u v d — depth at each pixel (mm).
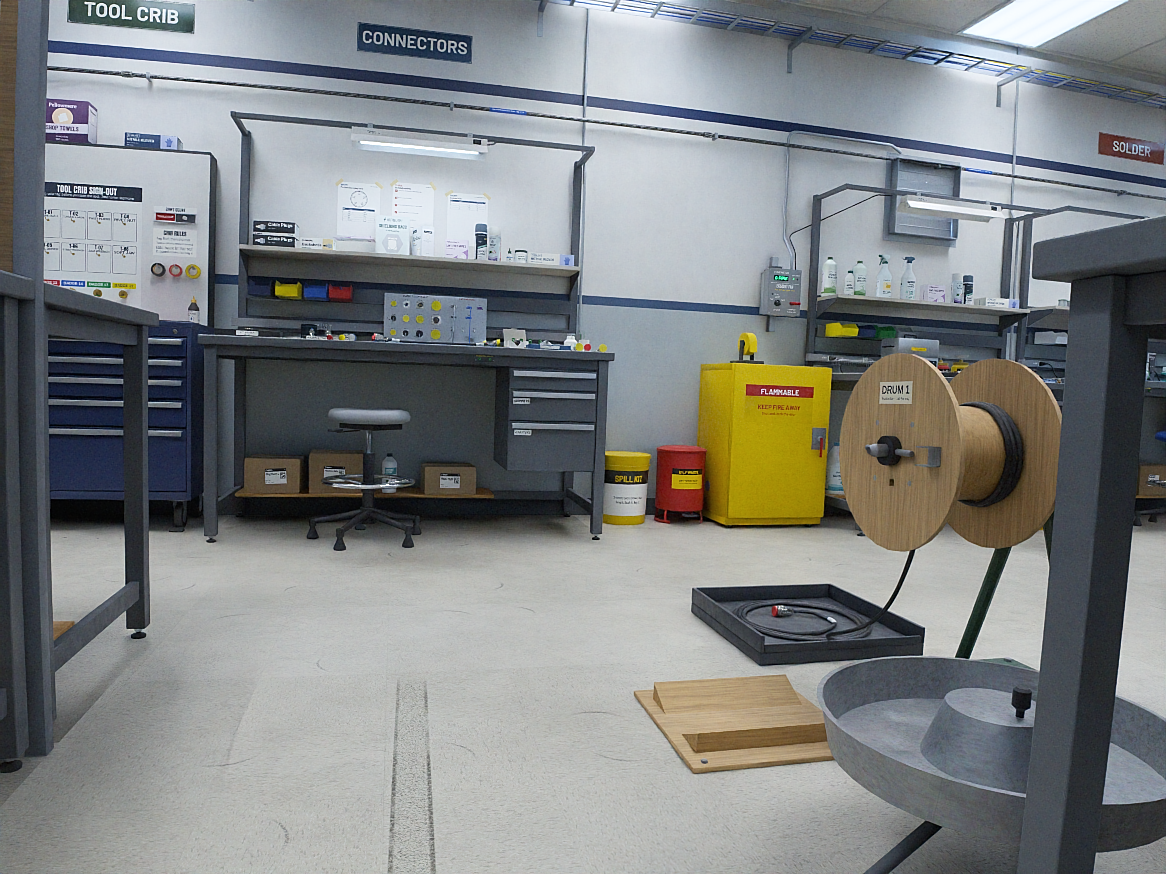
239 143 3960
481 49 4200
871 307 4863
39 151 1382
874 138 4779
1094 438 720
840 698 1341
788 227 4693
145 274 3756
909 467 1729
